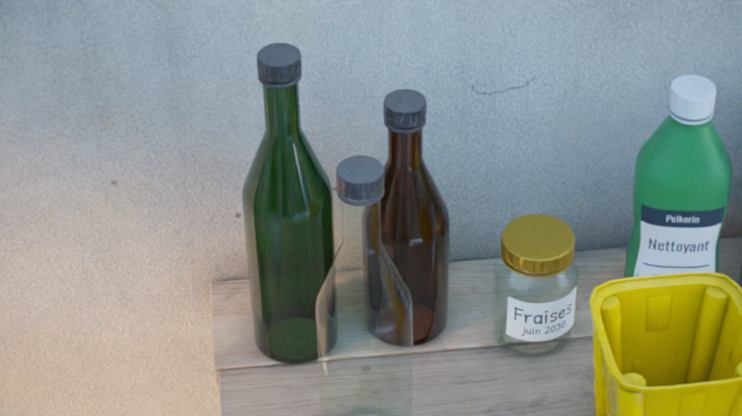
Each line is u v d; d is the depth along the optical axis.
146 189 1.454
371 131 1.443
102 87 1.382
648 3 1.391
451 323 1.472
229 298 1.503
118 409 1.620
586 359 1.432
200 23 1.354
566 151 1.481
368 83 1.411
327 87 1.409
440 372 1.423
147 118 1.407
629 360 1.337
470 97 1.432
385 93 1.419
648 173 1.369
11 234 1.469
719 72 1.444
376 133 1.445
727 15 1.407
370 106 1.426
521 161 1.482
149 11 1.341
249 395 1.404
